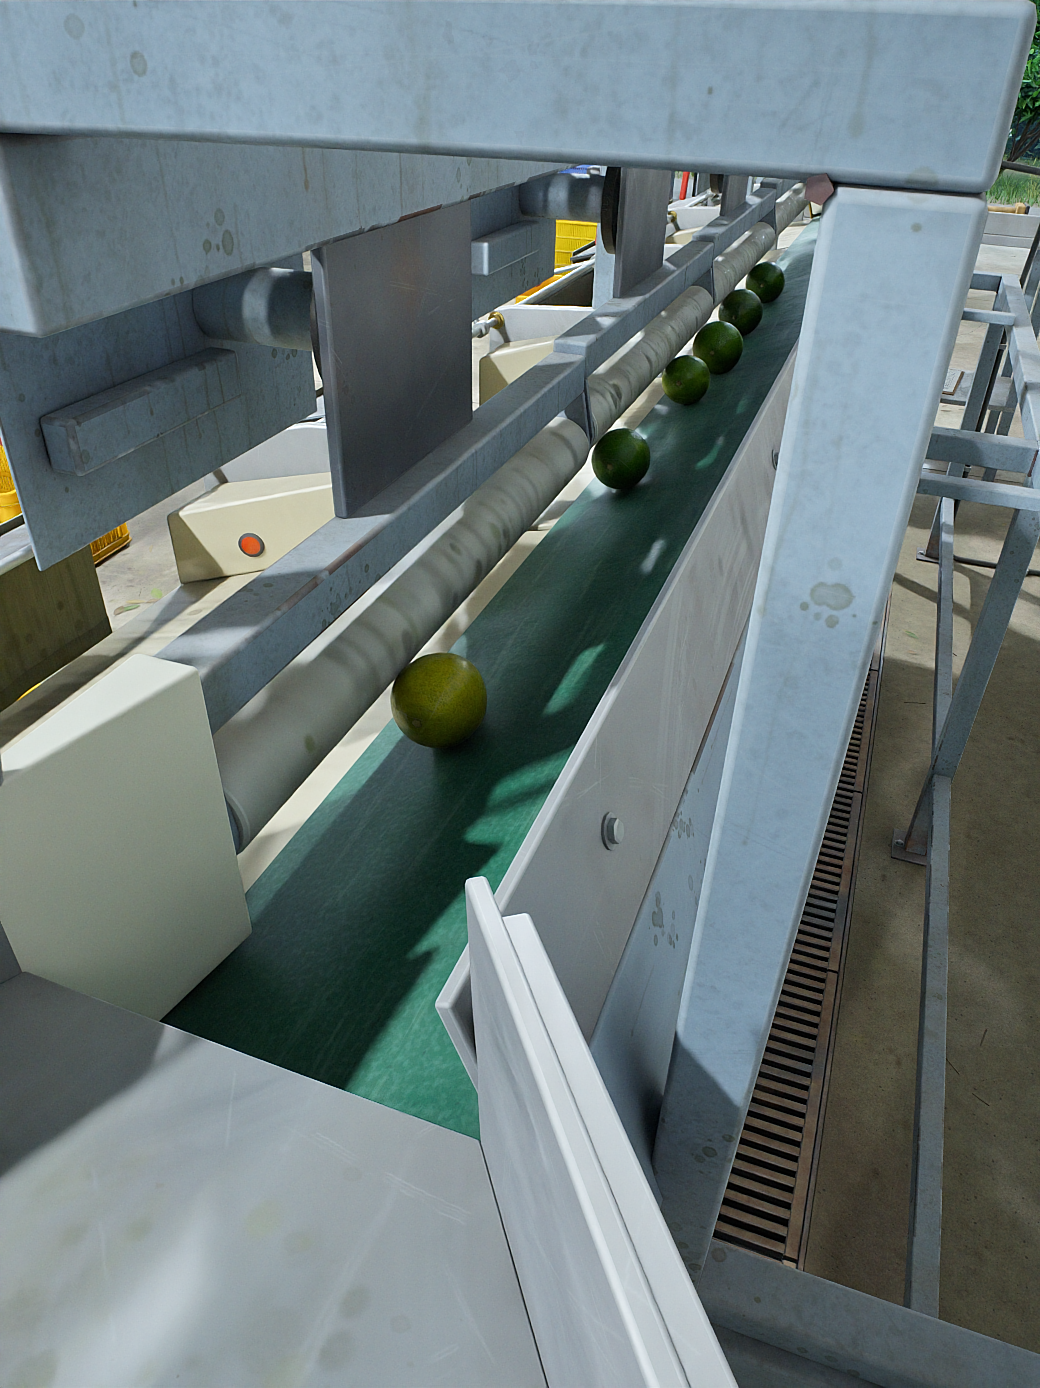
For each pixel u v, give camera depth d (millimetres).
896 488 205
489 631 681
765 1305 418
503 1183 251
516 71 187
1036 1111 1399
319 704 469
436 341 555
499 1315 238
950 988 1581
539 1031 198
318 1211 260
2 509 2397
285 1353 224
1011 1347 405
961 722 1654
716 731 502
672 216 2094
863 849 1850
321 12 193
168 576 2691
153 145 285
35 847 320
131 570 2716
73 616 951
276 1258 246
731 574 557
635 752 397
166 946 392
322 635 505
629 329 877
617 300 893
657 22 175
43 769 313
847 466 206
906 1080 1439
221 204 319
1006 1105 1406
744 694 246
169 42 207
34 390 451
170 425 515
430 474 556
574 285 1565
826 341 194
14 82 225
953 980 1595
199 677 359
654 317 961
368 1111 292
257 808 424
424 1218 261
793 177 182
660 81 180
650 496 835
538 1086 186
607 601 663
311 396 676
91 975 361
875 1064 1461
